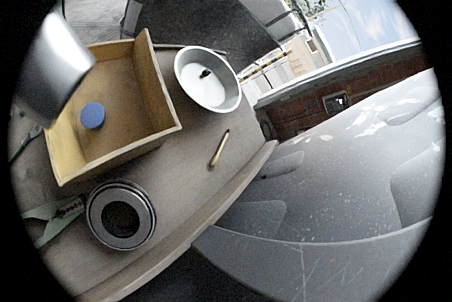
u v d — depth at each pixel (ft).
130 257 0.262
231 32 1.628
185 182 0.531
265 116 7.450
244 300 0.170
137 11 0.923
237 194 0.578
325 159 0.604
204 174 0.609
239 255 0.218
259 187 0.892
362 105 0.681
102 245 0.208
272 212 0.524
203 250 0.293
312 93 5.242
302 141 1.132
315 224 0.311
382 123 0.349
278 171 0.902
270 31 1.659
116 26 2.106
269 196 0.694
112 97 0.358
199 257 0.466
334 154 0.569
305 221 0.356
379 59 1.698
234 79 0.767
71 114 0.208
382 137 0.304
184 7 1.060
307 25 1.291
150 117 0.446
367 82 3.051
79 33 1.122
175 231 0.426
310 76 4.677
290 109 6.516
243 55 2.190
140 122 0.437
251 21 1.402
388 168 0.197
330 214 0.297
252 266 0.170
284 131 7.642
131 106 0.416
